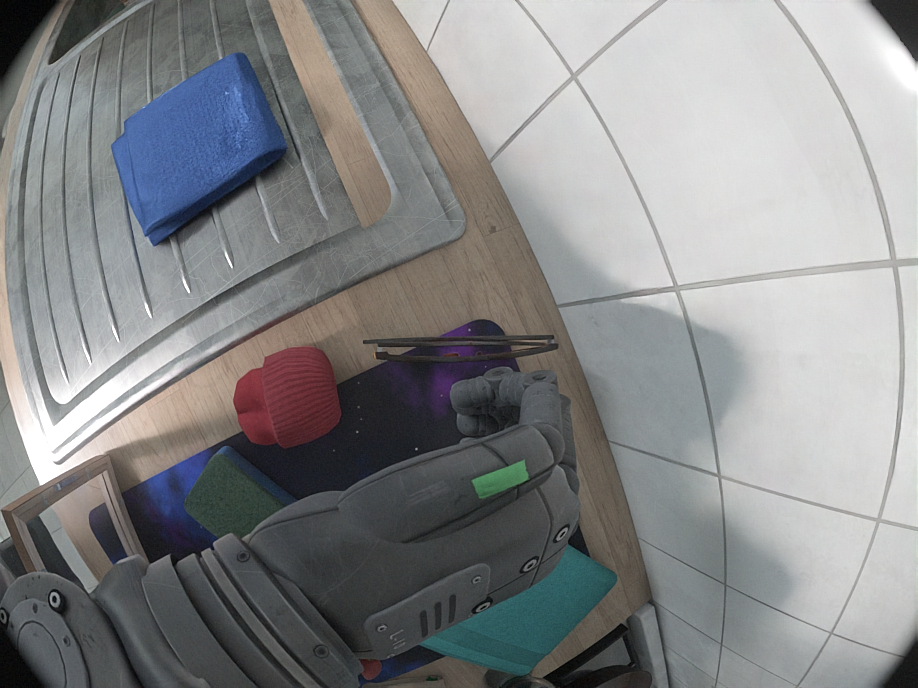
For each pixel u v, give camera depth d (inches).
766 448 7.26
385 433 12.04
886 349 3.41
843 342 4.45
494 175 13.19
